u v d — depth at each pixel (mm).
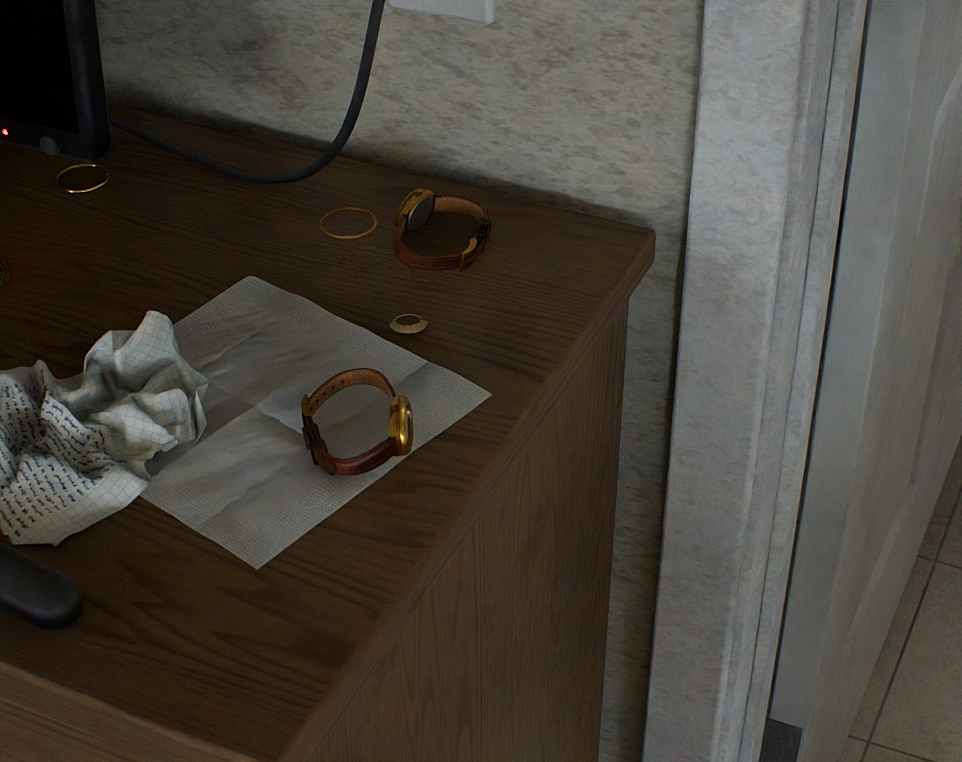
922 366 1576
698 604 1230
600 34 1027
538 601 1090
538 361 960
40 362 928
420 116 1115
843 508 1305
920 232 1322
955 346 1845
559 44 1042
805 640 1395
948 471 2174
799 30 958
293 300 1000
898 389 1442
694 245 1065
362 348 966
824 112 1043
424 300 1006
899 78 1094
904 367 1443
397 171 1120
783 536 1243
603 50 1032
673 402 1142
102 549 841
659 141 1051
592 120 1063
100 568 830
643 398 1167
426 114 1112
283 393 934
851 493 1299
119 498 864
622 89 1042
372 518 859
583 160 1082
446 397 932
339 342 970
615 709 1348
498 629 1027
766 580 1273
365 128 1138
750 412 1118
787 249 1056
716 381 1116
